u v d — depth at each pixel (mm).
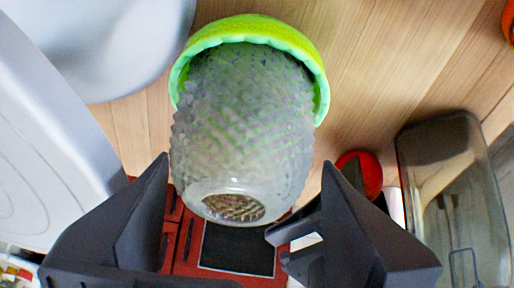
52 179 133
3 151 120
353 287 115
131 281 85
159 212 149
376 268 101
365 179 359
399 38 273
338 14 263
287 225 325
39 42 229
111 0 238
